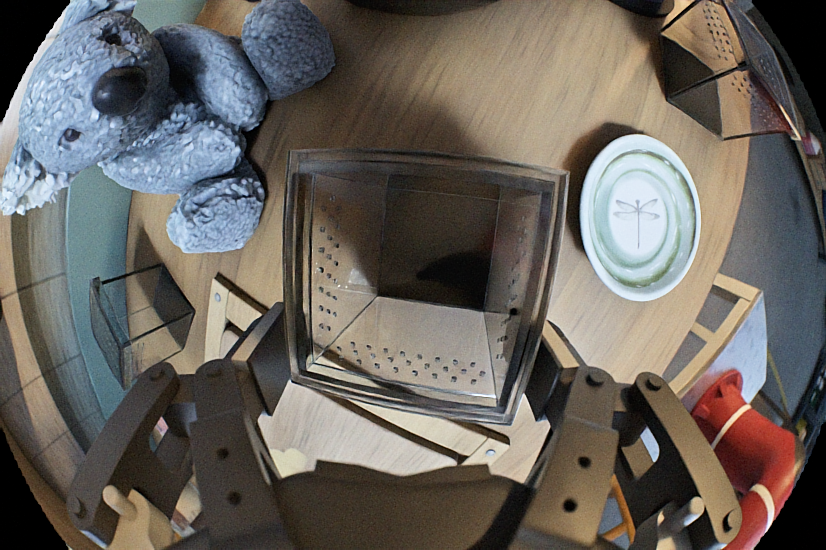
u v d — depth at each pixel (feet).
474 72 0.457
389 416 0.629
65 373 0.500
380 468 0.661
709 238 0.417
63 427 0.413
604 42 0.372
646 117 0.399
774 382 2.321
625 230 0.447
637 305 0.497
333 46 0.485
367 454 0.654
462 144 0.499
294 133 0.549
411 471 0.644
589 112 0.431
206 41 0.316
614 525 4.113
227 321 0.684
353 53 0.484
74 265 0.498
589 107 0.428
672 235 0.417
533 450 0.626
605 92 0.410
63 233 0.438
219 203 0.459
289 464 0.740
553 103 0.443
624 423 0.174
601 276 0.434
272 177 0.581
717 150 0.355
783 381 2.149
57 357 0.453
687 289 0.459
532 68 0.432
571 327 0.538
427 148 0.512
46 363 0.372
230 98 0.412
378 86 0.496
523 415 0.605
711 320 2.770
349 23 0.464
